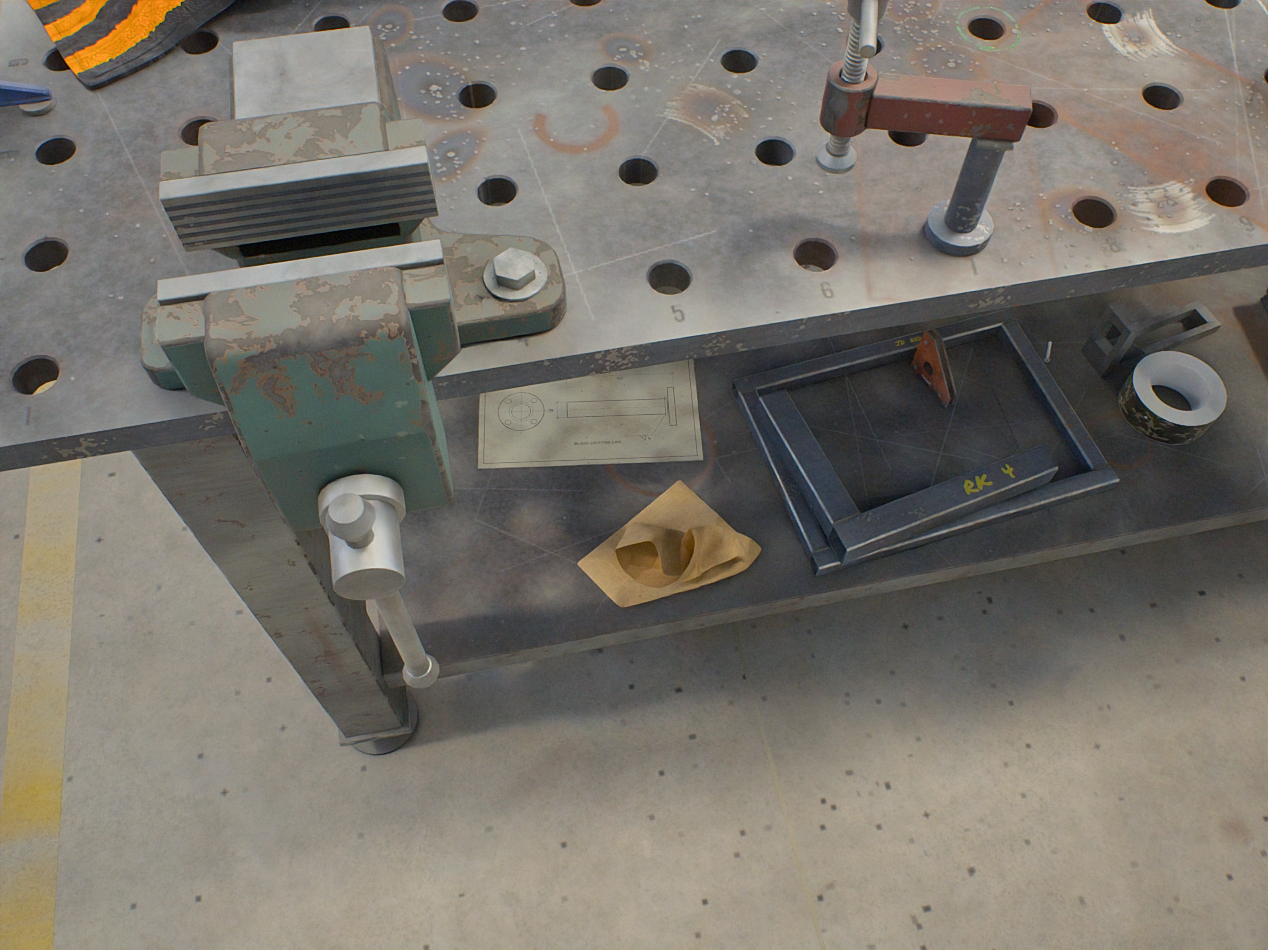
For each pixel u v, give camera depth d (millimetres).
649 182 766
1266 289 1557
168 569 1530
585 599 1295
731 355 1485
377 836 1345
